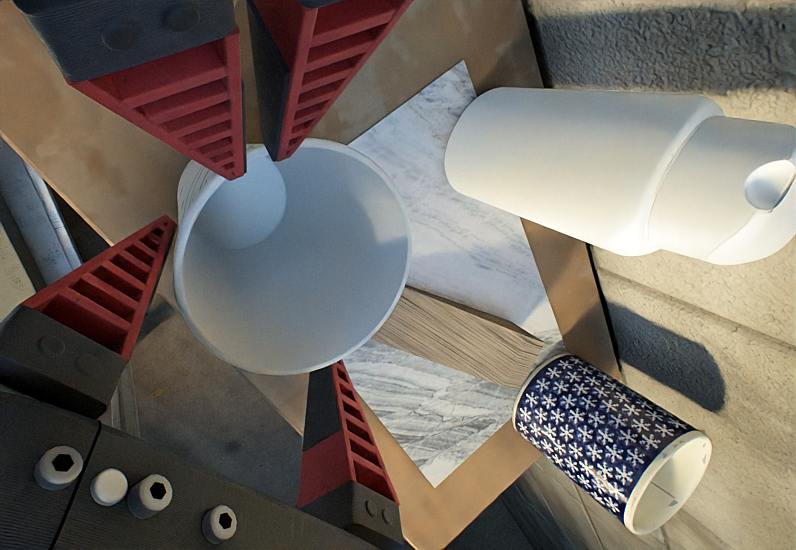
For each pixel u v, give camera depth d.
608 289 0.413
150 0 0.055
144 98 0.072
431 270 0.326
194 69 0.073
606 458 0.349
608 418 0.361
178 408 1.421
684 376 0.406
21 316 0.090
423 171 0.294
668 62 0.239
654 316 0.385
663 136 0.188
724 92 0.227
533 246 0.365
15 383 0.088
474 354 0.334
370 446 0.161
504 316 0.376
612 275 0.402
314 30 0.078
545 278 0.385
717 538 0.575
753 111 0.222
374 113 0.268
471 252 0.336
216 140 0.099
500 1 0.279
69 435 0.080
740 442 0.403
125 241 0.130
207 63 0.074
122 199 0.225
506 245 0.350
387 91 0.266
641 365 0.451
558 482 1.091
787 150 0.158
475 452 0.425
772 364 0.315
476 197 0.279
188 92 0.081
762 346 0.313
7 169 0.911
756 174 0.163
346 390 0.177
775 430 0.356
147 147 0.222
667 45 0.234
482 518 2.409
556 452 0.387
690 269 0.320
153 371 1.345
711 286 0.315
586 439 0.364
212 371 1.429
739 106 0.226
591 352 0.453
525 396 0.413
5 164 0.907
